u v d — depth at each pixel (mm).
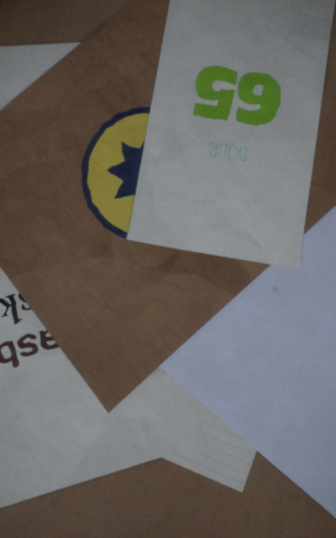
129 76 987
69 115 981
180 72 983
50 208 961
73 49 998
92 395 919
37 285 944
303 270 935
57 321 935
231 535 886
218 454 902
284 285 932
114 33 999
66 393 921
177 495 897
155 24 999
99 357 925
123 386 917
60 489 904
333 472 892
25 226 958
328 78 978
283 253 936
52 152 973
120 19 1003
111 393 917
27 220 959
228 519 889
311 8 994
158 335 925
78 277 942
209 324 927
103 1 1010
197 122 970
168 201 953
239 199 950
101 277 941
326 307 926
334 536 881
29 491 904
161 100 977
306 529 884
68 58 995
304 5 995
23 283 945
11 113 985
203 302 931
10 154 976
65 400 919
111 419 913
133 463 904
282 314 926
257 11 995
